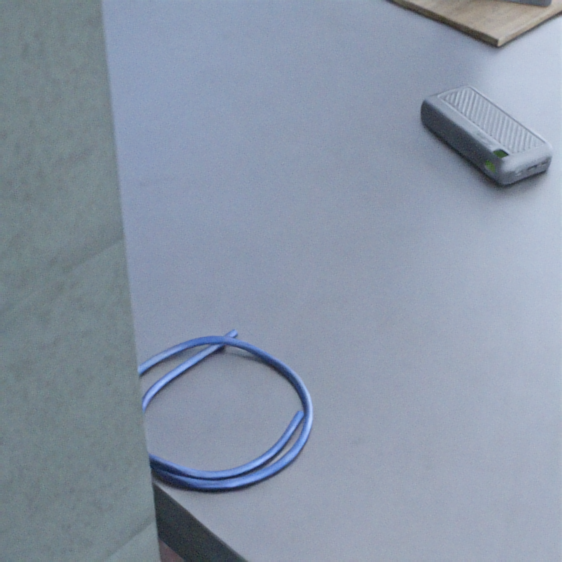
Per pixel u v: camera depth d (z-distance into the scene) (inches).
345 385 38.20
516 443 36.19
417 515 34.03
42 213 15.45
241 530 33.64
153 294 41.77
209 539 33.84
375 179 47.26
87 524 19.12
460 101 49.69
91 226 16.28
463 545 33.18
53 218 15.64
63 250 16.05
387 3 59.45
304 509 34.23
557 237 44.28
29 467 17.39
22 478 17.37
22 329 16.07
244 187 46.85
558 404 37.48
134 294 41.77
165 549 72.84
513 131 47.87
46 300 16.20
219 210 45.66
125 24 57.80
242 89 52.79
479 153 47.17
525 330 40.23
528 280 42.31
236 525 33.78
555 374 38.54
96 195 16.10
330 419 37.03
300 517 34.00
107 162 15.99
